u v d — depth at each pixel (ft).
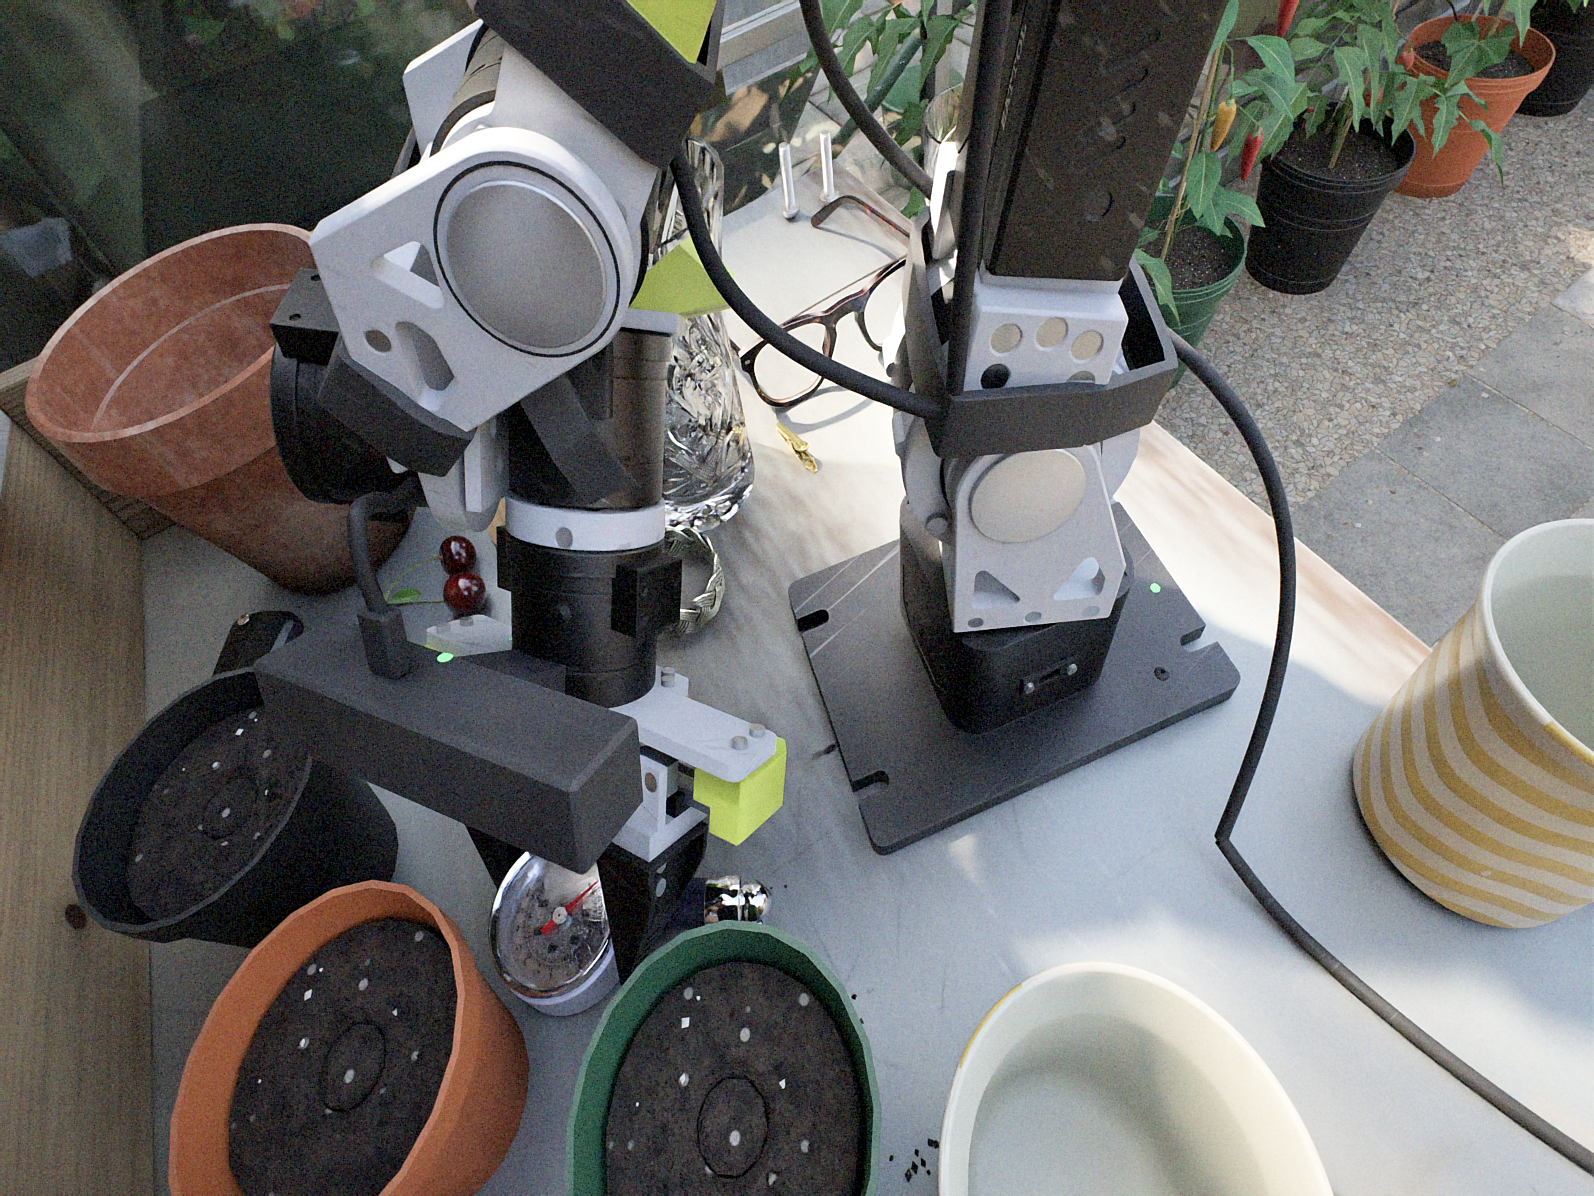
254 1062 0.777
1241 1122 0.599
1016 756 1.047
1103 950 0.938
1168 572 1.173
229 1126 0.748
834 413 1.497
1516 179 6.093
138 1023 1.008
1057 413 0.683
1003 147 0.584
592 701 0.850
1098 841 1.007
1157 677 1.083
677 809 0.854
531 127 0.535
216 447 1.066
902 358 0.812
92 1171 0.858
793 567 1.309
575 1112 0.677
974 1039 0.608
